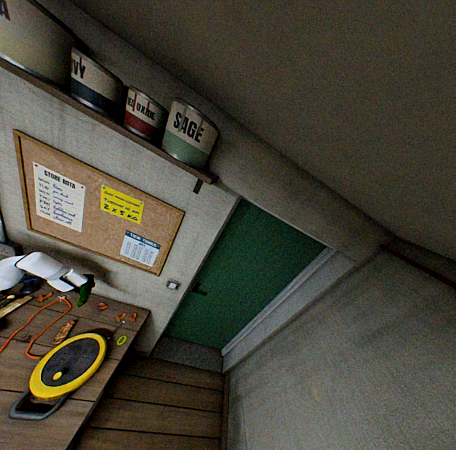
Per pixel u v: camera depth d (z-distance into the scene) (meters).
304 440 0.745
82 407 0.623
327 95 0.193
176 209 0.682
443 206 0.273
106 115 0.427
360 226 0.755
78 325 0.815
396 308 0.666
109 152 0.581
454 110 0.128
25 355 0.654
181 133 0.405
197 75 0.368
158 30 0.282
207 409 1.345
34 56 0.353
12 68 0.336
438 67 0.110
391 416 0.547
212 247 1.043
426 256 0.657
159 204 0.676
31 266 0.537
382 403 0.579
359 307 0.796
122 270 0.881
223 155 0.591
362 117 0.193
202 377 1.513
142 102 0.402
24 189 0.631
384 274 0.764
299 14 0.129
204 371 1.562
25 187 0.629
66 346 0.692
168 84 0.488
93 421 1.018
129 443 1.020
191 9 0.192
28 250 0.803
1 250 0.759
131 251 0.801
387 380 0.595
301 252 1.110
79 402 0.628
